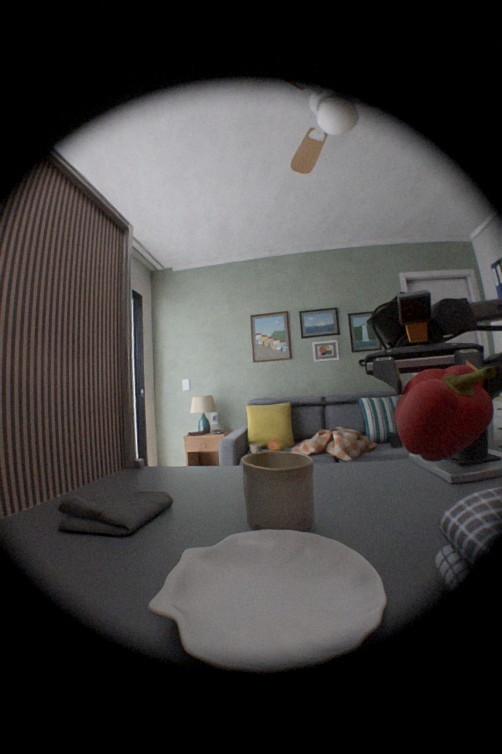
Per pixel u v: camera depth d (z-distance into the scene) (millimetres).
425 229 2492
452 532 138
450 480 344
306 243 2774
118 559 226
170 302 3077
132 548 247
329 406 2435
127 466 589
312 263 2835
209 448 2460
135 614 156
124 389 604
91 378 509
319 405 2567
